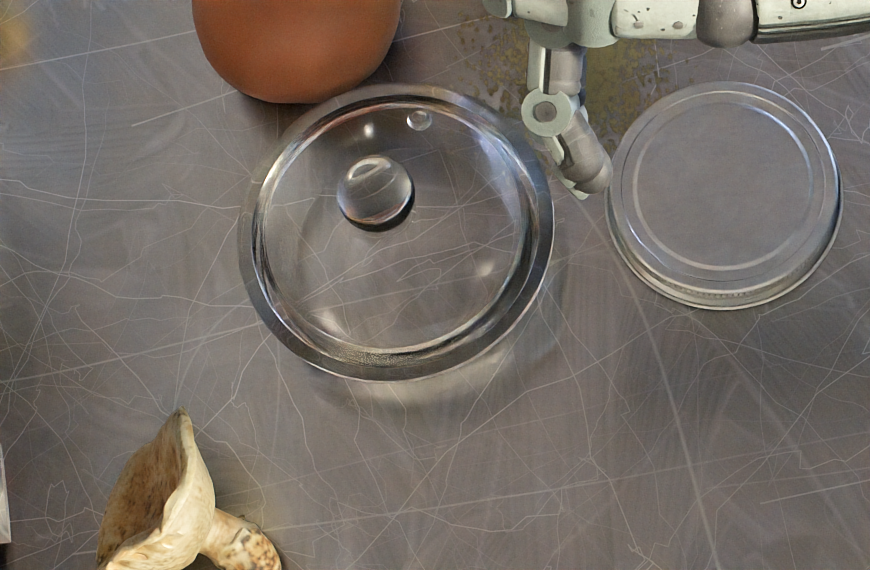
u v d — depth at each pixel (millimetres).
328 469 590
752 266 594
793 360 598
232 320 602
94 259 607
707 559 584
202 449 592
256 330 601
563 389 597
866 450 591
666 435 593
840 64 622
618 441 593
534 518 587
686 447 592
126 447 592
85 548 584
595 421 594
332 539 585
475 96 620
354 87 608
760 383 597
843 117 618
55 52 625
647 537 585
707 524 586
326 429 594
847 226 609
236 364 599
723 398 596
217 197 612
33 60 624
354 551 584
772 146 603
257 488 589
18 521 586
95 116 619
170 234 609
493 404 595
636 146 604
